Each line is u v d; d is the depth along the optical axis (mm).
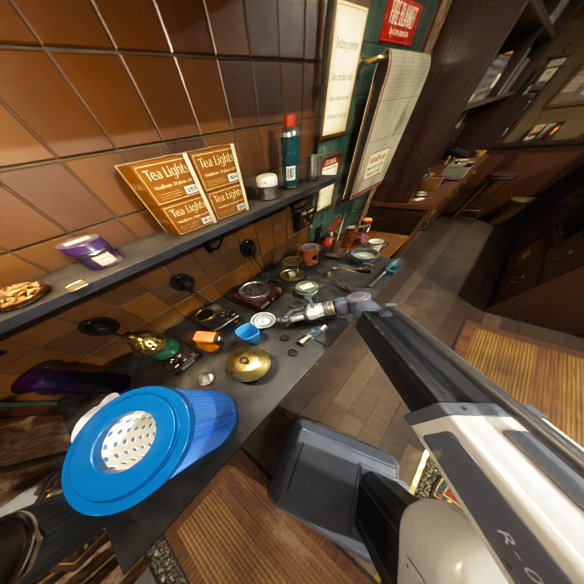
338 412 1105
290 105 443
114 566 678
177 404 243
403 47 602
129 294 451
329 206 880
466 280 1756
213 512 870
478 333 1352
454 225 2526
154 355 472
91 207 310
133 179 283
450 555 157
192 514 874
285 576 724
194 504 897
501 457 129
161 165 280
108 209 329
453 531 172
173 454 204
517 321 1388
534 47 1322
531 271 1312
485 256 1976
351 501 687
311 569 728
